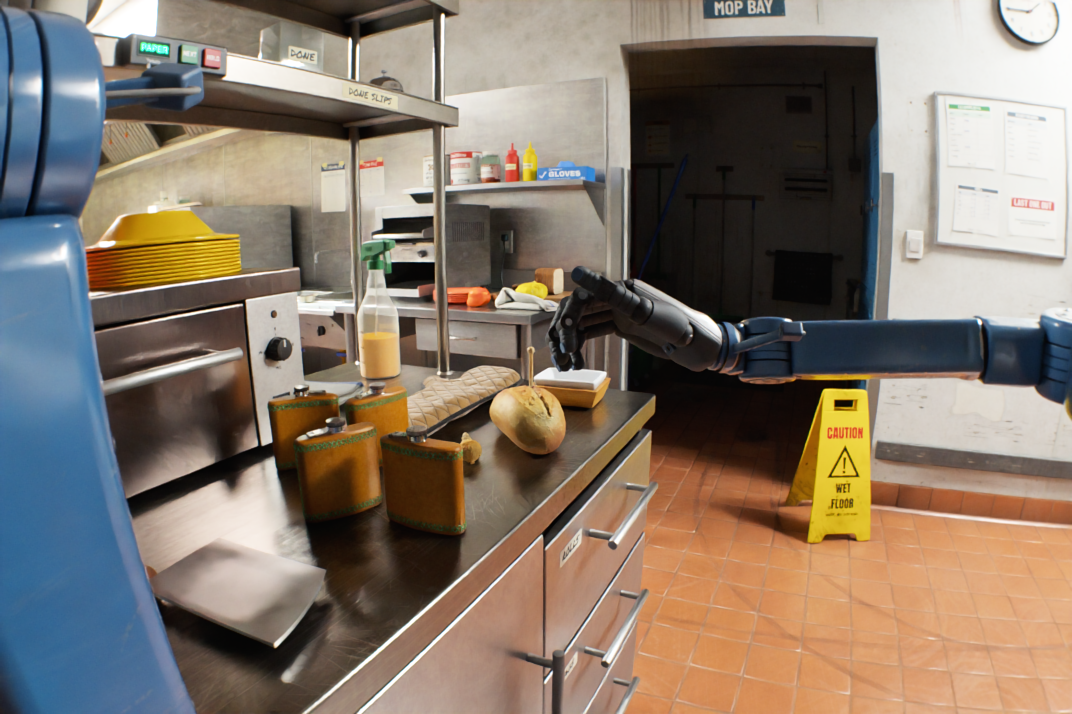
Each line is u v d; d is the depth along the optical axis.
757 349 0.727
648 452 1.121
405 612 0.469
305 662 0.398
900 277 2.236
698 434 3.527
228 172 3.956
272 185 3.758
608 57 2.606
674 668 1.571
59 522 0.134
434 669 0.498
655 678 1.534
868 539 2.171
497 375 1.100
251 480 0.722
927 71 1.981
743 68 4.809
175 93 0.205
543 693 0.761
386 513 0.647
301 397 0.751
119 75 0.661
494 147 2.968
